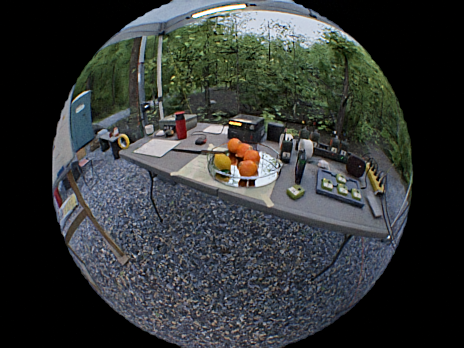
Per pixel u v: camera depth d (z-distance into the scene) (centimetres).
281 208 52.3
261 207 55.1
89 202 137.6
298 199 55.7
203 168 73.2
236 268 98.6
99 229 73.4
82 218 67.7
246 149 74.3
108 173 198.8
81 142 311.9
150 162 78.7
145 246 107.4
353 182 61.6
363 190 57.4
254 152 68.9
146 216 136.4
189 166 74.7
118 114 822.3
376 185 54.4
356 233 40.6
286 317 58.1
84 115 287.2
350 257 89.1
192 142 99.7
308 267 93.3
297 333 37.7
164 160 80.2
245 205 58.2
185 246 113.1
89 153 281.4
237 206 154.5
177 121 96.9
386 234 31.1
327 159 83.4
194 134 112.4
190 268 97.4
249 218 141.4
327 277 80.2
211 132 115.1
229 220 139.2
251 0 42.2
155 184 180.5
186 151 88.7
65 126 35.2
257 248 113.8
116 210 137.3
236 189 60.8
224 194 60.1
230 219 140.5
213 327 54.6
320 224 47.0
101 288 46.6
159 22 71.0
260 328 52.7
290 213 50.7
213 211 147.6
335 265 86.9
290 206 52.9
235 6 50.9
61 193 129.9
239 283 87.9
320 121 336.7
